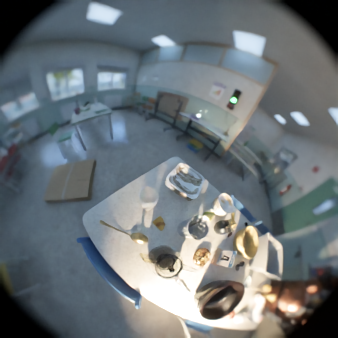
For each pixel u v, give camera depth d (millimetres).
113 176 1115
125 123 2203
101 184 980
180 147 2002
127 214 360
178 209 446
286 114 1027
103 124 1956
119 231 292
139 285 153
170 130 2489
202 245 333
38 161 598
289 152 1466
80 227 549
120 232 295
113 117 2377
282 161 2591
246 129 3656
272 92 861
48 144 915
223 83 1120
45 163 684
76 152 1126
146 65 1789
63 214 516
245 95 978
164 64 1510
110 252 219
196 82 1472
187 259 276
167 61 1390
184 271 231
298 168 915
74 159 1028
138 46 1044
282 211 1014
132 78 2329
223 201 475
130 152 1498
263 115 2549
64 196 582
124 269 188
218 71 990
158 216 397
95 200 824
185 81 1608
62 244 311
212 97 1495
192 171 553
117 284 124
